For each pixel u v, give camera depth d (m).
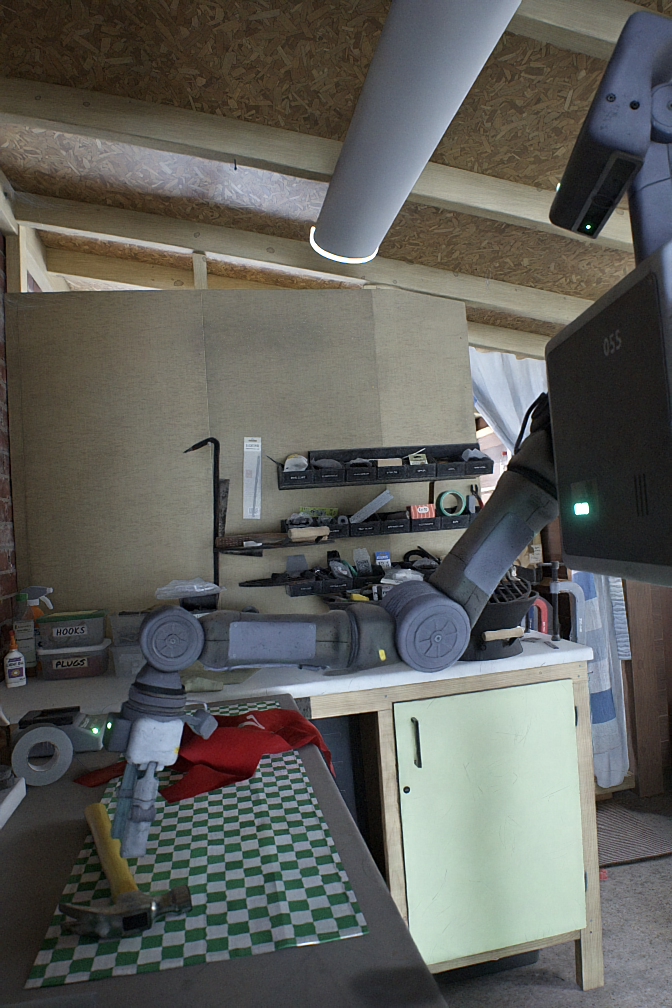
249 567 2.150
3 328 2.029
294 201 1.962
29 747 1.019
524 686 1.660
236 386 2.171
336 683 1.561
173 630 0.680
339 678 1.578
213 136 1.570
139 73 1.446
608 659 2.875
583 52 1.127
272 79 1.430
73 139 1.732
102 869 0.742
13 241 2.062
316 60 1.357
